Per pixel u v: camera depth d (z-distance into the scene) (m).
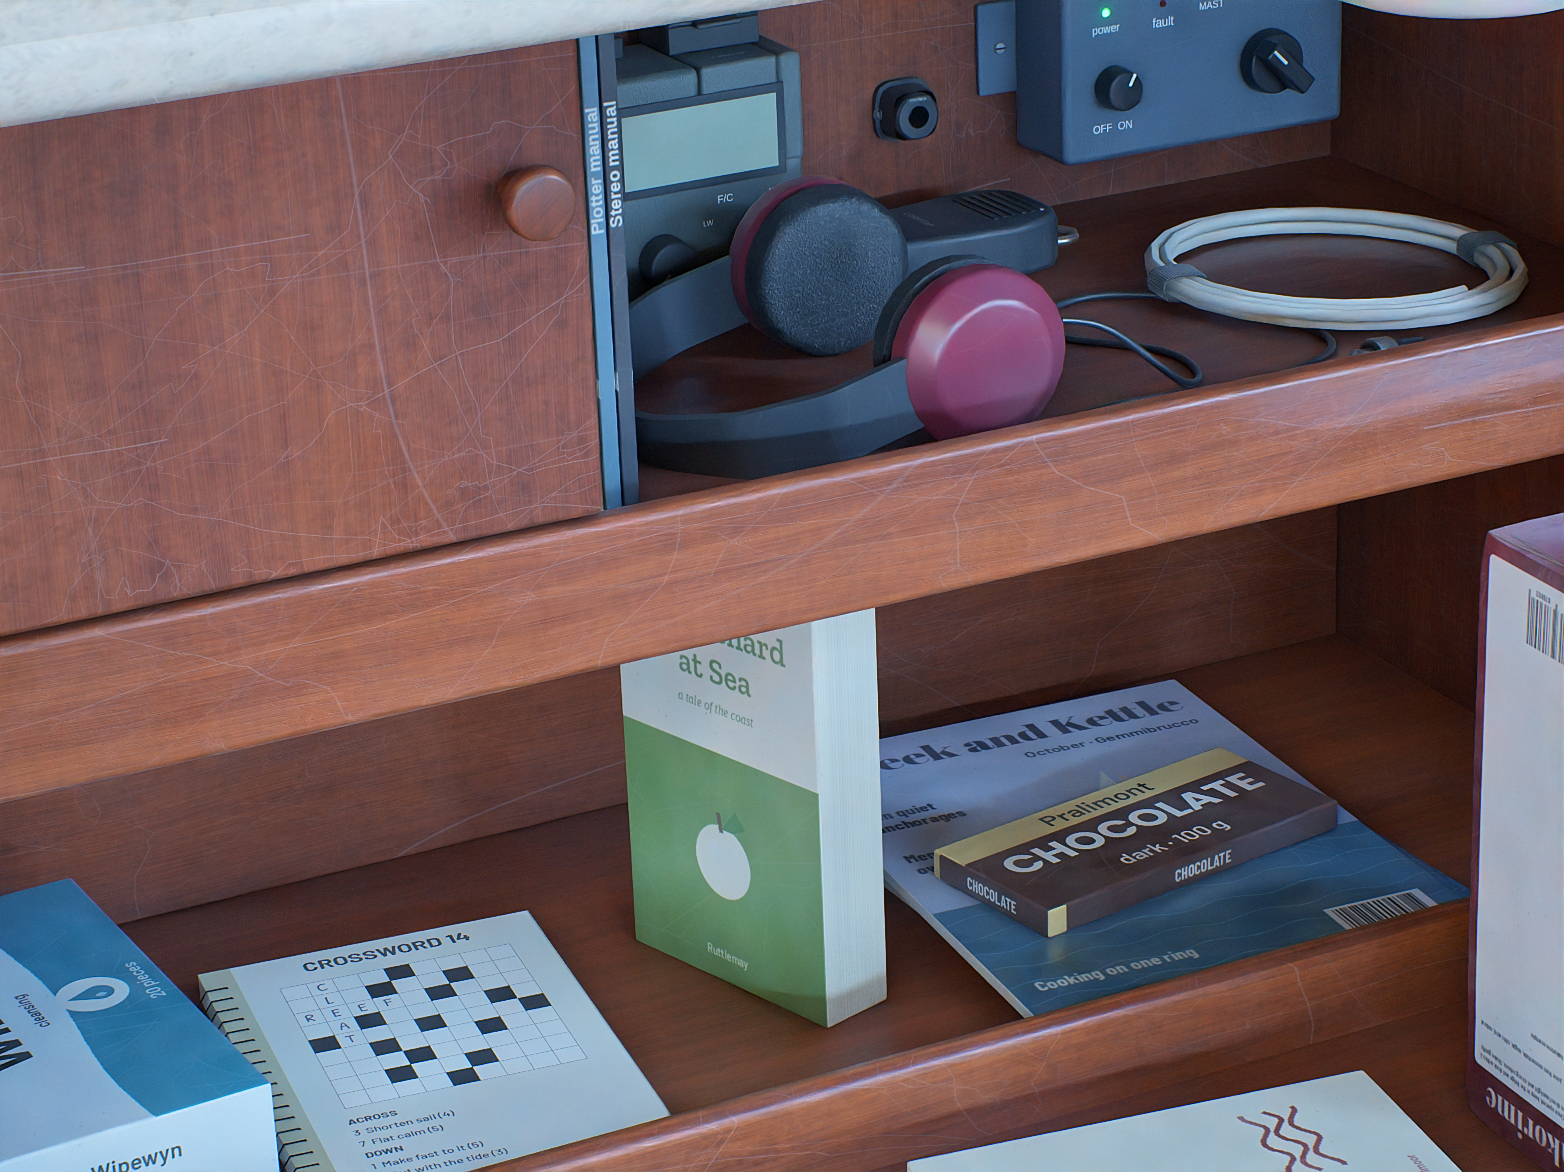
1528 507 1.756
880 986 1.584
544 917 1.670
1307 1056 1.533
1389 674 1.873
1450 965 1.561
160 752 1.267
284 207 1.225
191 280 1.219
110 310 1.211
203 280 1.221
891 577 1.369
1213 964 1.568
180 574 1.250
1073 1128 1.434
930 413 1.432
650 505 1.323
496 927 1.635
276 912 1.684
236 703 1.273
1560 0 1.130
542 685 1.732
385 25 0.950
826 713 1.521
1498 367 1.458
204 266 1.220
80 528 1.229
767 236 1.526
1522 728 1.401
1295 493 1.435
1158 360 1.474
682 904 1.615
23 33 0.911
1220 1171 1.401
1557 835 1.393
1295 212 1.676
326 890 1.702
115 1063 1.419
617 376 1.349
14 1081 1.409
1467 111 1.686
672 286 1.538
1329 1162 1.404
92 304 1.207
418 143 1.238
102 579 1.238
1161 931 1.597
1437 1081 1.511
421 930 1.663
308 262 1.235
